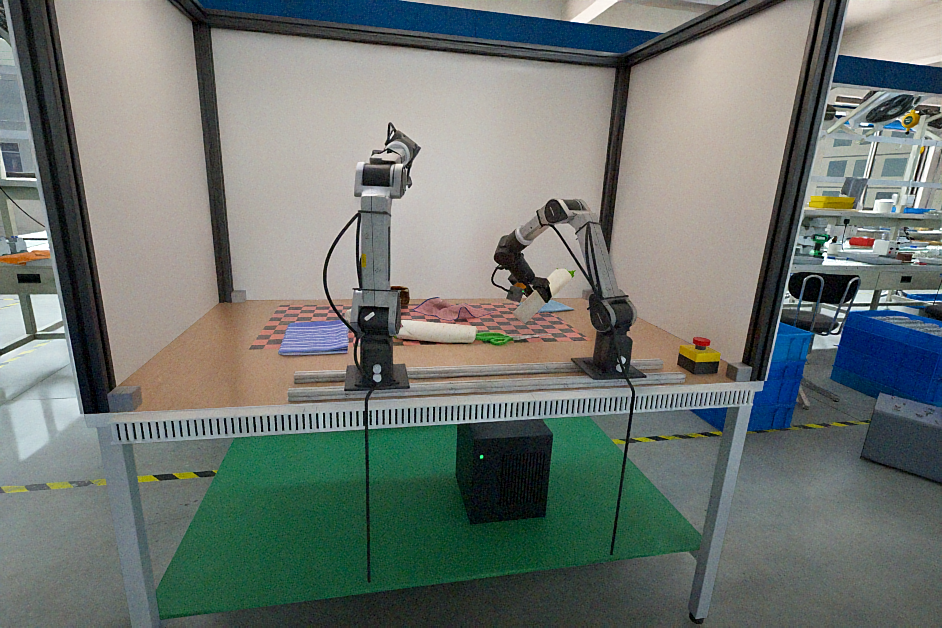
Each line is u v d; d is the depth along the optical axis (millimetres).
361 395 967
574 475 1624
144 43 1113
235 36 1483
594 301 1080
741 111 1214
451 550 1268
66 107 756
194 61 1437
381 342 960
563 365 1144
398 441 1789
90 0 896
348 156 1639
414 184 1707
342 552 1245
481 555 1255
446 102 1657
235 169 1580
